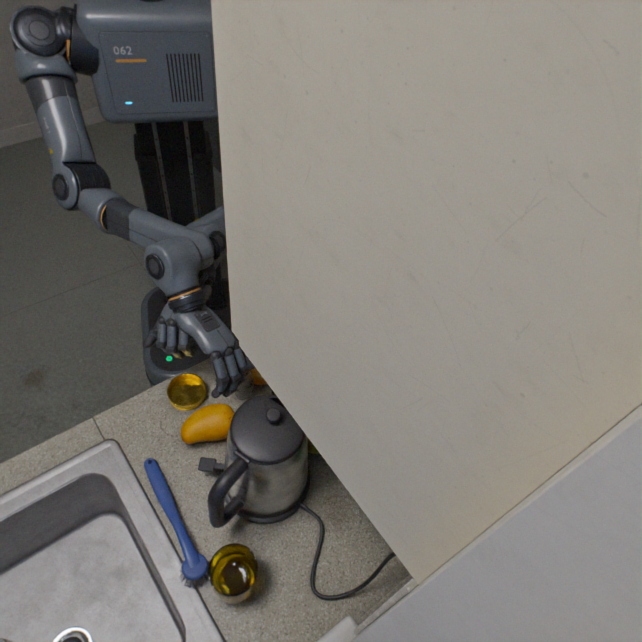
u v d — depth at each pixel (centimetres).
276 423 80.0
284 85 27.7
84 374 206.8
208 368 111.3
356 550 91.8
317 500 96.5
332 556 90.8
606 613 20.0
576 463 18.0
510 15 16.0
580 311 18.6
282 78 27.6
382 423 35.6
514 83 16.9
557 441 22.5
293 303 39.2
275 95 28.8
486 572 26.4
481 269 21.7
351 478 45.3
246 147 34.4
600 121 15.2
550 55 15.6
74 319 222.4
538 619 24.3
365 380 34.9
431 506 35.0
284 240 35.8
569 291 18.6
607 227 16.4
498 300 21.7
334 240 30.4
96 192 100.3
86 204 100.3
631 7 13.4
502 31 16.5
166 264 83.5
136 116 114.4
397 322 28.7
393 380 31.8
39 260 240.3
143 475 95.8
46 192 268.7
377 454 38.6
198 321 86.4
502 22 16.3
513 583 24.7
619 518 17.3
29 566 99.7
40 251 243.7
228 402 106.9
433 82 19.6
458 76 18.5
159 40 103.1
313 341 39.2
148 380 208.3
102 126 308.7
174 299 85.7
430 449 31.8
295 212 32.8
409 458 34.6
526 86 16.6
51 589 97.8
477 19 17.0
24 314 221.2
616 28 13.8
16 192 266.2
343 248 29.9
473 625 30.5
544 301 19.8
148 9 100.0
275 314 43.2
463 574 28.6
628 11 13.5
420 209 23.2
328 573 89.0
